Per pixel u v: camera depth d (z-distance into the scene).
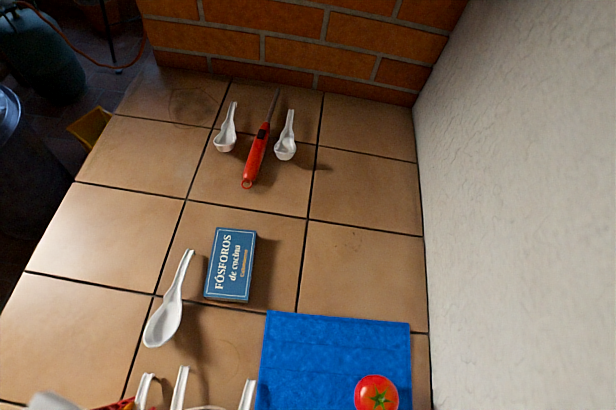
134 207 0.495
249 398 0.369
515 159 0.330
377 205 0.558
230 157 0.568
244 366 0.405
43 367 0.368
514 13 0.359
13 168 0.996
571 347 0.225
